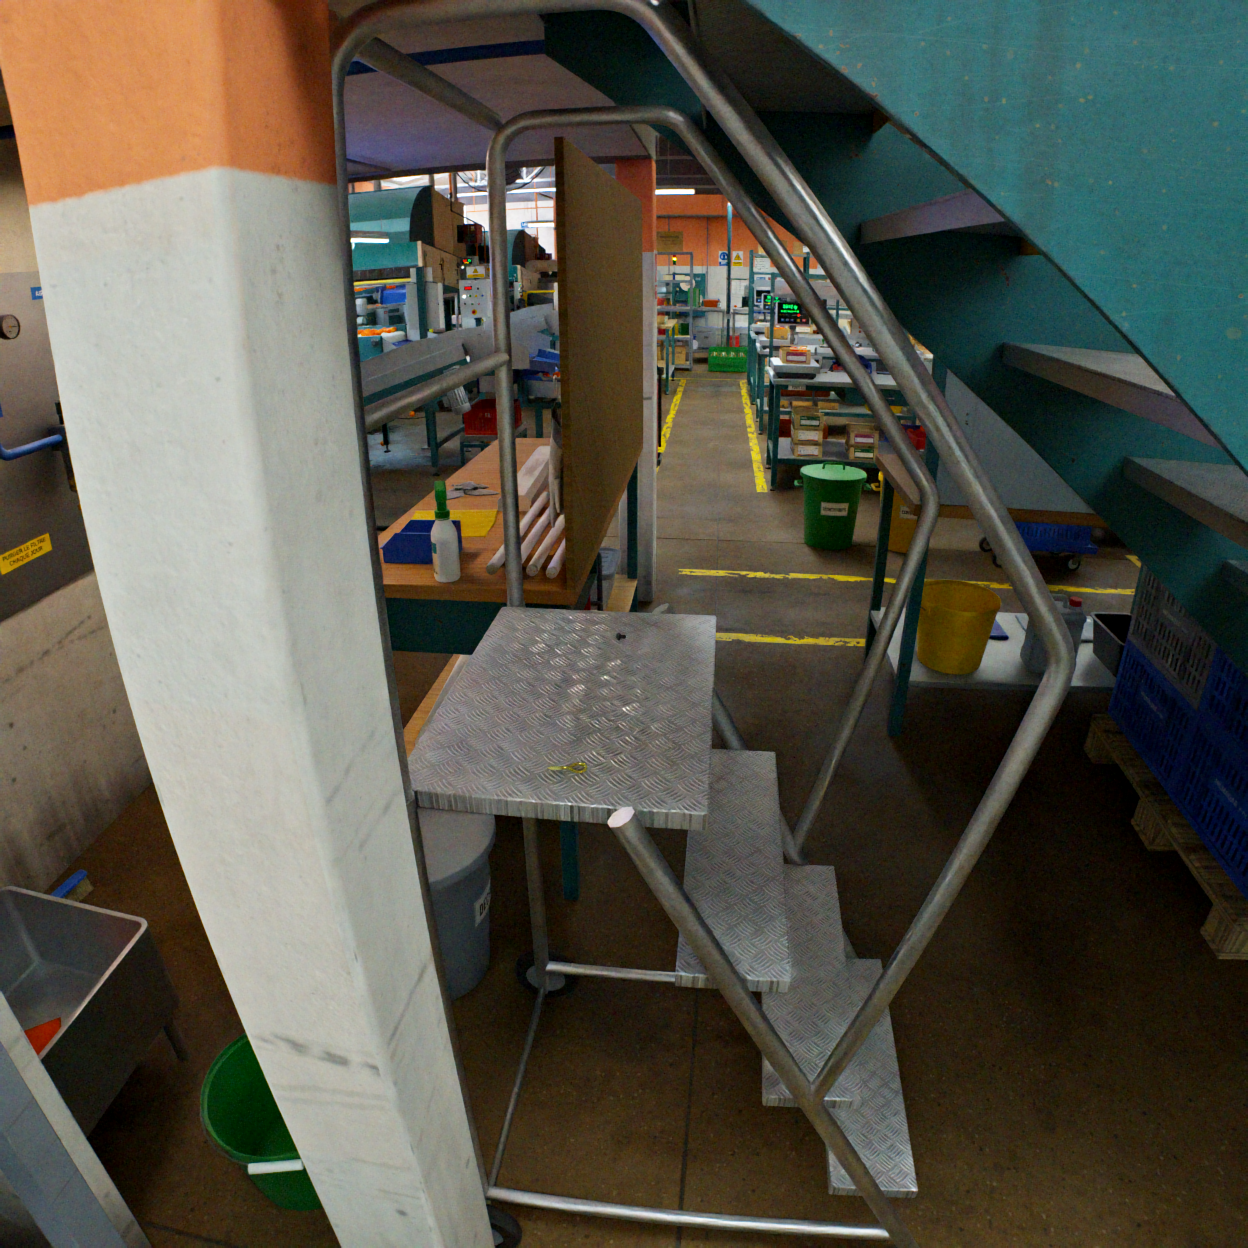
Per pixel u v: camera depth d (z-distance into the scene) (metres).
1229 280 0.355
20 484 1.906
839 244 0.577
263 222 0.459
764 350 7.222
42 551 2.004
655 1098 1.508
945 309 1.222
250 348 0.463
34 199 0.431
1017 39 0.330
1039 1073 1.475
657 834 2.314
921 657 2.759
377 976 0.690
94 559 0.529
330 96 0.519
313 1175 0.835
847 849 2.214
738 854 1.129
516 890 2.105
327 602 0.590
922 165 1.139
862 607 3.786
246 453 0.480
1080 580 4.064
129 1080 1.488
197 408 0.472
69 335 0.464
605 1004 1.745
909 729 2.784
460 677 1.113
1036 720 0.705
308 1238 1.216
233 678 0.548
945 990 1.715
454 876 1.571
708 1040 1.640
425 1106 0.813
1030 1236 1.181
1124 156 0.342
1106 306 0.372
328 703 0.597
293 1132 0.797
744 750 1.378
